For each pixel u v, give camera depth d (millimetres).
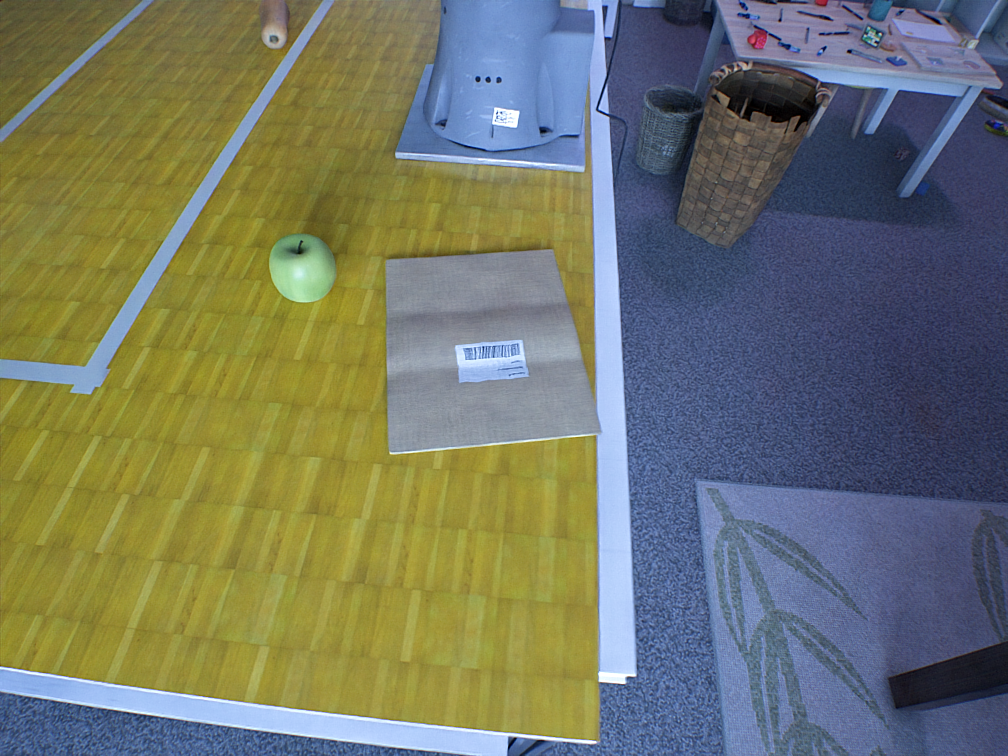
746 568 1415
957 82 1931
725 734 1202
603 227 792
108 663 453
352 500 544
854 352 1844
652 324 1890
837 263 2096
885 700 1242
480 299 694
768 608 1359
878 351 1850
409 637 473
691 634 1325
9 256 727
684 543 1454
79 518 524
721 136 1820
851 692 1251
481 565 511
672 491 1539
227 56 1056
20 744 1147
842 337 1881
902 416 1701
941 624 1340
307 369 633
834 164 2478
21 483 542
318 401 608
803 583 1395
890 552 1446
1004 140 2669
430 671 459
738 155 1821
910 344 1872
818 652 1301
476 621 483
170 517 528
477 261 734
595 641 475
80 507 530
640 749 1185
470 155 861
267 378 624
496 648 470
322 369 633
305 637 471
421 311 681
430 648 469
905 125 2705
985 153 2590
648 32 3197
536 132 865
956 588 1392
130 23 1138
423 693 449
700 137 1894
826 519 1496
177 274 714
